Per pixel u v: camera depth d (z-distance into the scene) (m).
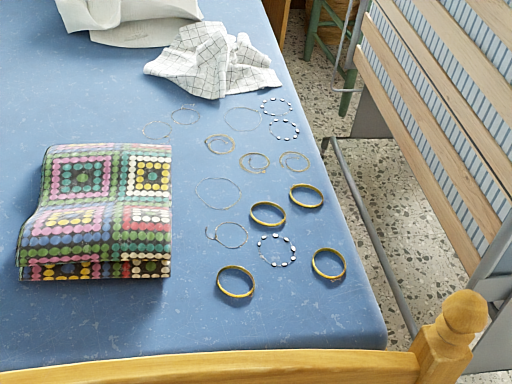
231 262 0.930
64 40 1.347
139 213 0.891
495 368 1.239
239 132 1.175
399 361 0.811
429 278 1.555
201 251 0.939
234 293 0.887
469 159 1.035
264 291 0.896
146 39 1.380
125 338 0.810
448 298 0.757
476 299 0.729
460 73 1.051
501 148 0.942
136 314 0.840
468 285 1.018
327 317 0.875
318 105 2.081
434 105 1.147
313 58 2.315
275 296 0.891
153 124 1.161
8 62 1.257
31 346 0.784
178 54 1.340
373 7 1.414
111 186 0.975
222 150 1.128
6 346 0.780
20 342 0.787
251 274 0.907
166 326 0.831
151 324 0.831
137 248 0.842
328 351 0.779
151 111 1.191
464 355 0.785
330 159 1.869
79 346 0.793
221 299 0.876
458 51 1.038
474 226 1.029
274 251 0.957
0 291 0.841
